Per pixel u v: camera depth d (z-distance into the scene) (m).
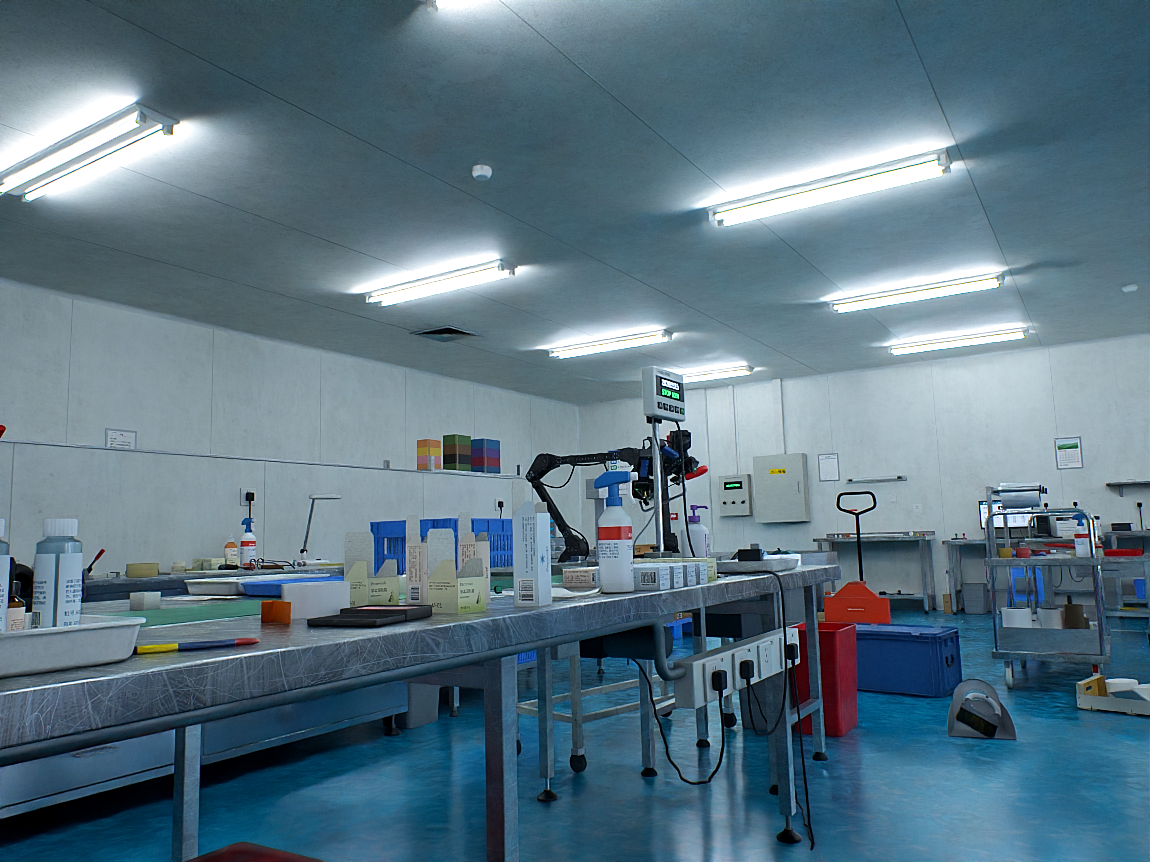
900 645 4.548
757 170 4.400
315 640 0.953
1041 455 8.815
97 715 0.722
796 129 3.964
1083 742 3.434
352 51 3.237
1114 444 8.479
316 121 3.764
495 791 1.354
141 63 3.278
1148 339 8.403
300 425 7.819
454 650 1.111
